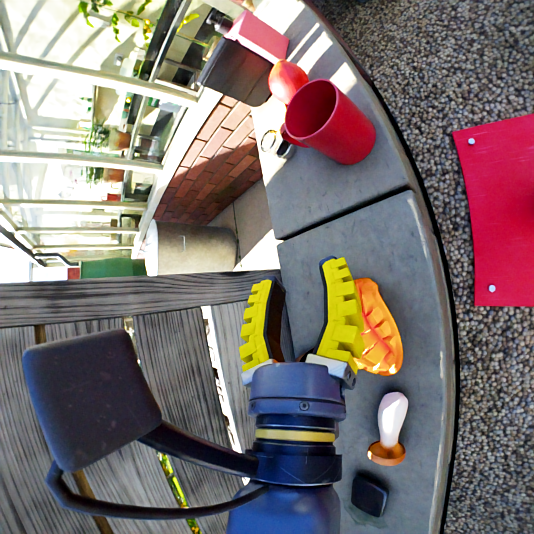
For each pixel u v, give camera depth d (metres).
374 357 0.205
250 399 0.092
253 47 0.308
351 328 0.102
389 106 0.594
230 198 1.490
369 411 0.258
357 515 0.246
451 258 0.509
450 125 0.457
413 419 0.209
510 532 0.221
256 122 0.431
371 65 0.606
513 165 0.337
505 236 0.380
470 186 0.440
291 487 0.058
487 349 0.419
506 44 0.258
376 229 0.255
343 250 0.294
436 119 0.485
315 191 0.324
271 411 0.078
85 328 0.186
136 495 0.155
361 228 0.271
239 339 0.320
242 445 0.273
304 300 0.351
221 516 0.207
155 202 1.273
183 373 0.252
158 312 0.253
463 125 0.427
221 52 0.270
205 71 0.297
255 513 0.050
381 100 0.693
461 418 0.444
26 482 0.087
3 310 0.124
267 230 1.272
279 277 0.404
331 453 0.070
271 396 0.083
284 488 0.057
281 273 0.390
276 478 0.058
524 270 0.343
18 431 0.102
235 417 0.281
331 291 0.126
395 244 0.238
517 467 0.275
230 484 0.238
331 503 0.054
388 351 0.212
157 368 0.232
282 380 0.087
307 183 0.335
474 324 0.455
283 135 0.274
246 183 1.326
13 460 0.088
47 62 0.297
